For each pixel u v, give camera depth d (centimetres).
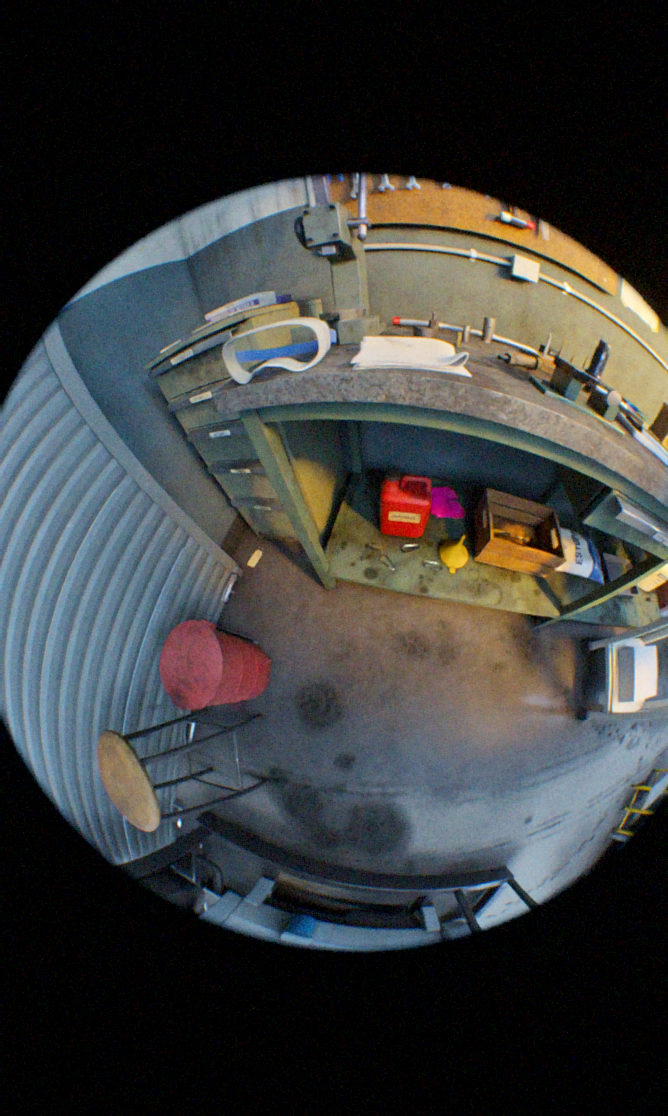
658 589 62.5
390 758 68.7
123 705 44.9
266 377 23.5
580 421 15.7
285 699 82.9
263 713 80.0
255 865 36.9
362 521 96.6
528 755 58.8
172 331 37.8
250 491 83.6
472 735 68.9
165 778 53.2
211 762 67.2
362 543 91.5
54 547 24.9
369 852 45.1
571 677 71.0
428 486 70.8
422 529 85.9
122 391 34.1
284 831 51.4
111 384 28.9
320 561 76.7
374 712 78.6
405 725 74.8
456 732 70.7
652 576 54.0
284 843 47.5
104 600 43.1
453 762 64.5
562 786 44.2
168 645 55.0
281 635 96.2
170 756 32.7
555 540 78.4
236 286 35.8
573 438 17.3
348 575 85.5
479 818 47.9
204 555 88.2
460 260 22.2
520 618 89.2
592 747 49.2
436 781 61.3
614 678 48.8
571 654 76.2
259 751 71.6
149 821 13.8
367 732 74.8
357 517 97.8
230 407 26.6
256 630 97.9
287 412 28.9
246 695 68.1
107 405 31.3
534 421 18.3
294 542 118.7
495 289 27.3
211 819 47.6
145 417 47.3
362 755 70.2
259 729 76.5
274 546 118.7
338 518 98.6
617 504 22.1
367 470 111.8
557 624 84.6
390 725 75.4
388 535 92.3
